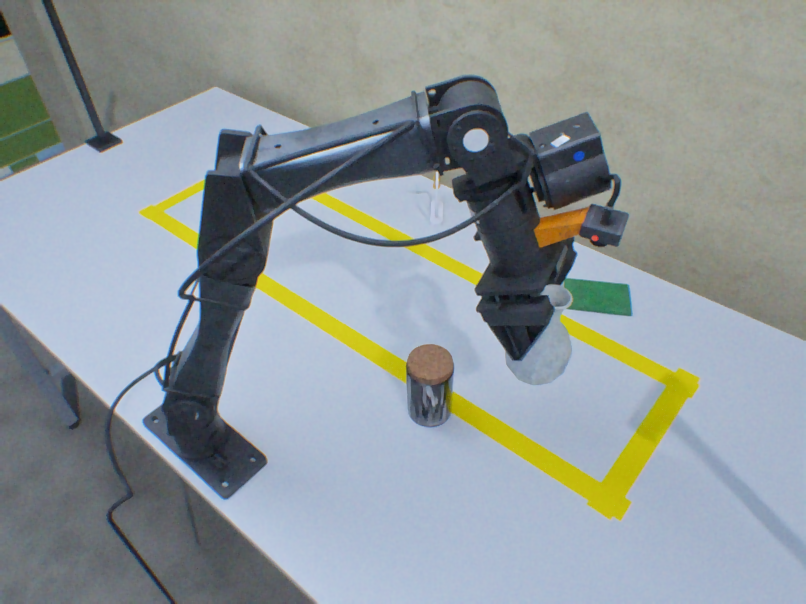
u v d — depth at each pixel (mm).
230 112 1550
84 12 1961
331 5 1296
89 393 1832
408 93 1302
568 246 643
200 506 1565
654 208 1094
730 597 691
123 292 1074
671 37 916
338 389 912
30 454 1684
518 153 551
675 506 770
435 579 711
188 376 702
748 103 901
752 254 1029
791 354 945
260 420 875
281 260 1129
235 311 634
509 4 1046
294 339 986
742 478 796
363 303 1043
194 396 732
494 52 1117
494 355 955
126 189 1307
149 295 1067
